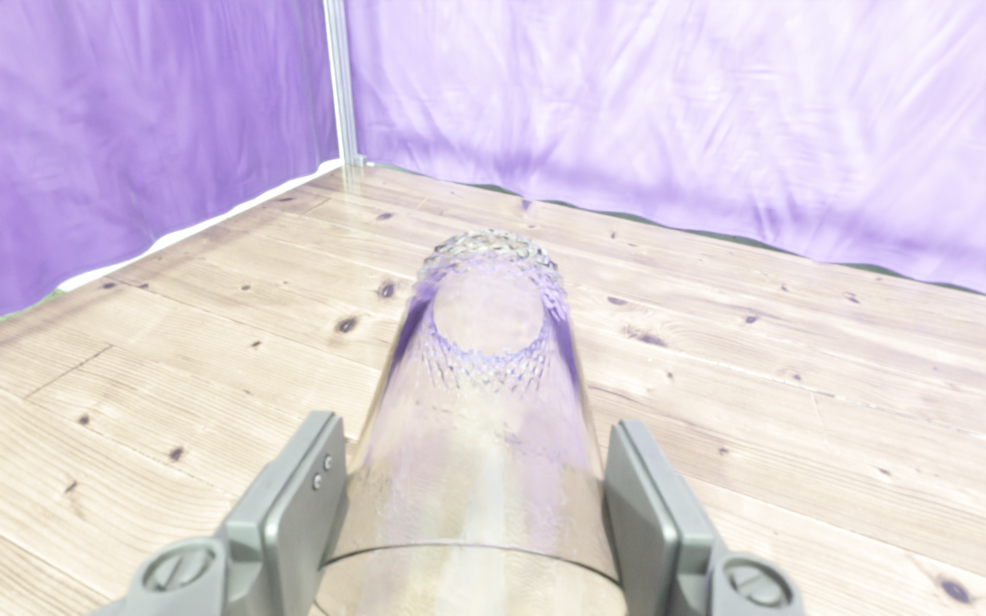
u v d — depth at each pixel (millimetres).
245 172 687
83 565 278
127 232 540
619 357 471
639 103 682
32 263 469
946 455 397
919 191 620
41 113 441
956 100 558
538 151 748
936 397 456
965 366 500
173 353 430
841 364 488
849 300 596
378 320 492
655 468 92
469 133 787
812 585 300
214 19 584
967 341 539
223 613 65
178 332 454
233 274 543
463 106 764
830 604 291
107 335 443
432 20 704
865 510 347
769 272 642
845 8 550
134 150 540
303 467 91
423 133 813
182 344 441
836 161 619
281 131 736
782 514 340
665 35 629
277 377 415
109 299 488
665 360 472
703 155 676
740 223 723
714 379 454
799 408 430
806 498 352
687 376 455
